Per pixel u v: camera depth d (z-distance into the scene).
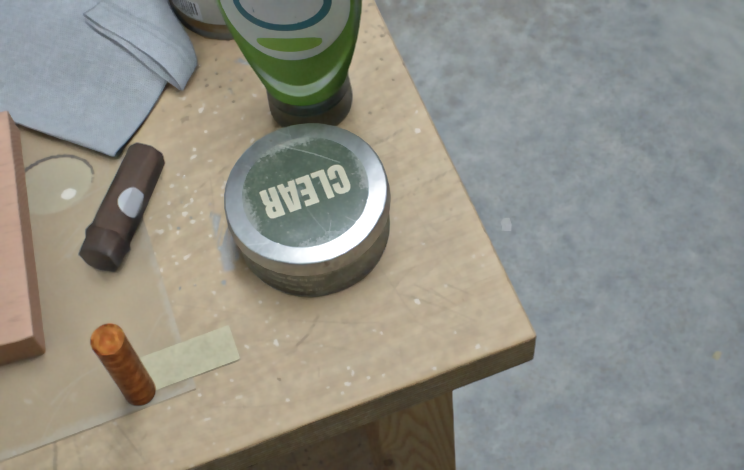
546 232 1.732
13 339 0.694
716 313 1.646
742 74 1.844
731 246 1.696
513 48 1.905
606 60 1.878
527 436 1.579
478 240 0.731
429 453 0.921
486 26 1.932
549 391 1.609
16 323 0.699
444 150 0.766
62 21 0.815
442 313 0.708
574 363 1.626
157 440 0.682
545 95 1.854
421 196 0.750
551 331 1.653
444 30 1.935
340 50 0.720
